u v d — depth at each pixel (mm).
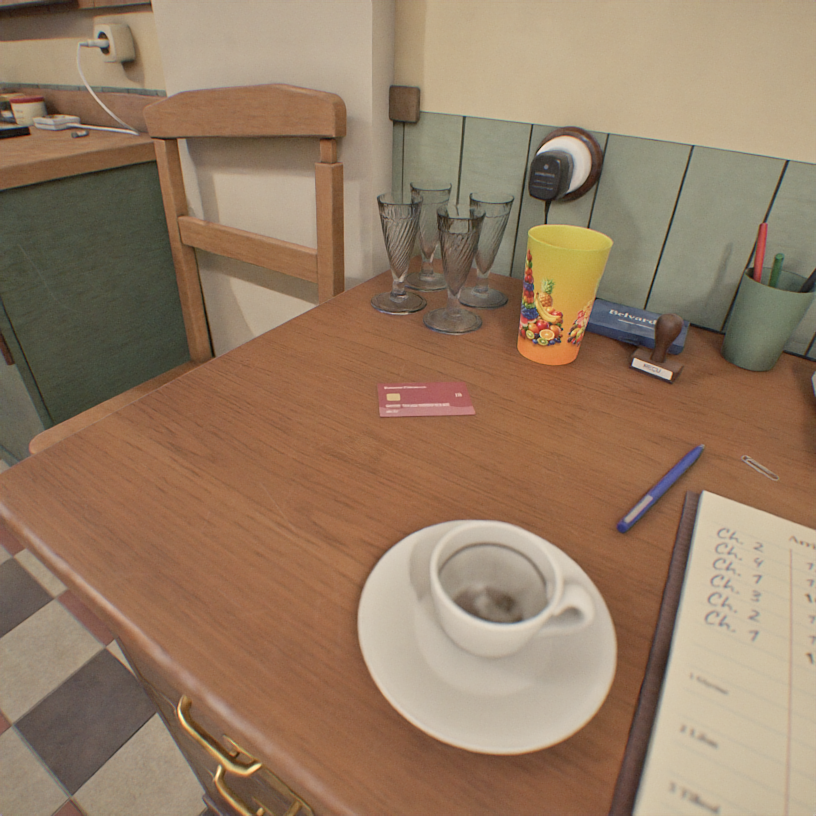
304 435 436
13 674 986
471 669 271
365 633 273
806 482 406
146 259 1030
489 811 222
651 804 216
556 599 247
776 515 375
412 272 747
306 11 672
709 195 570
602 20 545
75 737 901
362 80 678
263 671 272
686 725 244
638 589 321
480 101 658
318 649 284
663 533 359
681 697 255
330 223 743
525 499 383
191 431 436
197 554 333
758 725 243
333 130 671
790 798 216
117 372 1061
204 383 496
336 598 310
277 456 414
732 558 328
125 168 930
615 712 259
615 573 331
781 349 534
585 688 254
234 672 271
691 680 262
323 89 716
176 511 362
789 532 346
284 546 341
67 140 952
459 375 522
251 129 743
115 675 1000
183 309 1042
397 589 302
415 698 248
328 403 475
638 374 535
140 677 543
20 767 852
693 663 270
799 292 518
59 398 973
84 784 842
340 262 788
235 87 724
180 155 942
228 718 253
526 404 484
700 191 573
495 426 455
